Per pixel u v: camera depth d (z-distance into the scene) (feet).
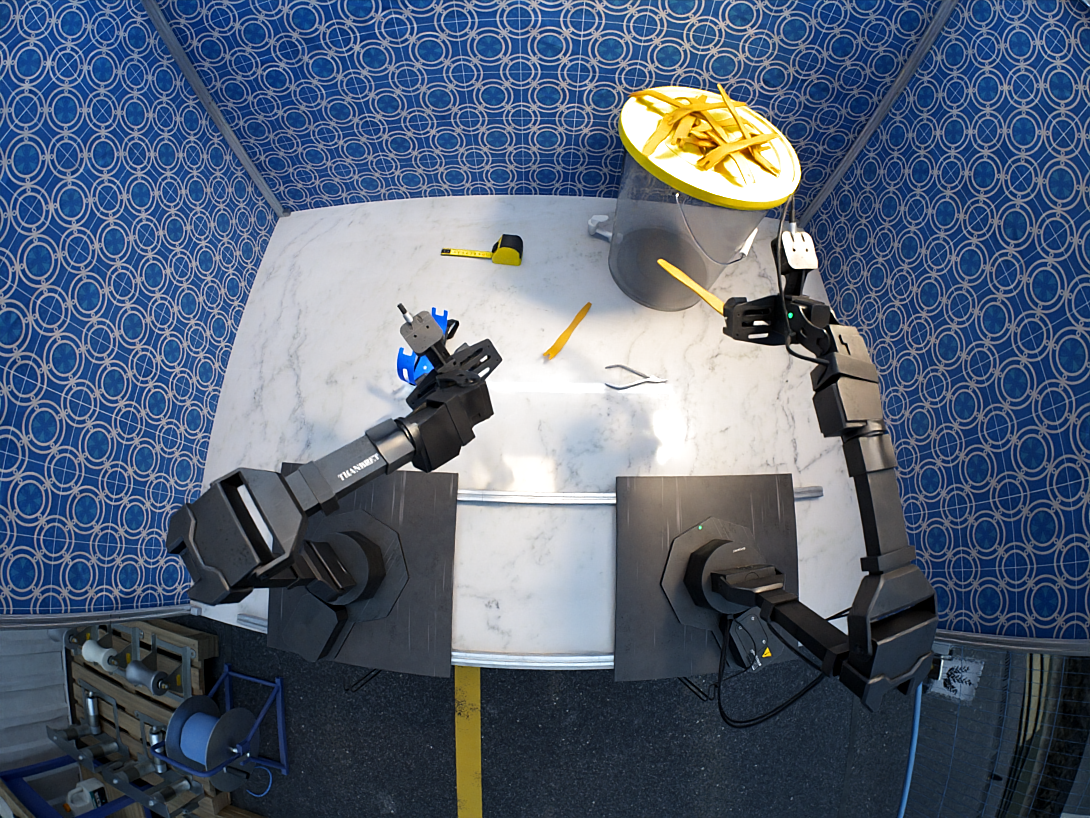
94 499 1.538
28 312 1.091
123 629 4.064
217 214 2.452
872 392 1.057
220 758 3.004
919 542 1.888
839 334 1.135
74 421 1.426
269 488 1.078
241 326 2.907
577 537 2.407
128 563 1.730
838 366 1.056
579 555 2.373
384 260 3.061
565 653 2.186
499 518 2.447
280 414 2.664
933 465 1.847
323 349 2.819
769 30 1.642
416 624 2.164
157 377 2.064
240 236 2.775
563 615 2.260
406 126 2.551
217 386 2.687
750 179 1.768
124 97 1.330
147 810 2.965
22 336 1.071
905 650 0.796
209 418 2.601
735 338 1.508
